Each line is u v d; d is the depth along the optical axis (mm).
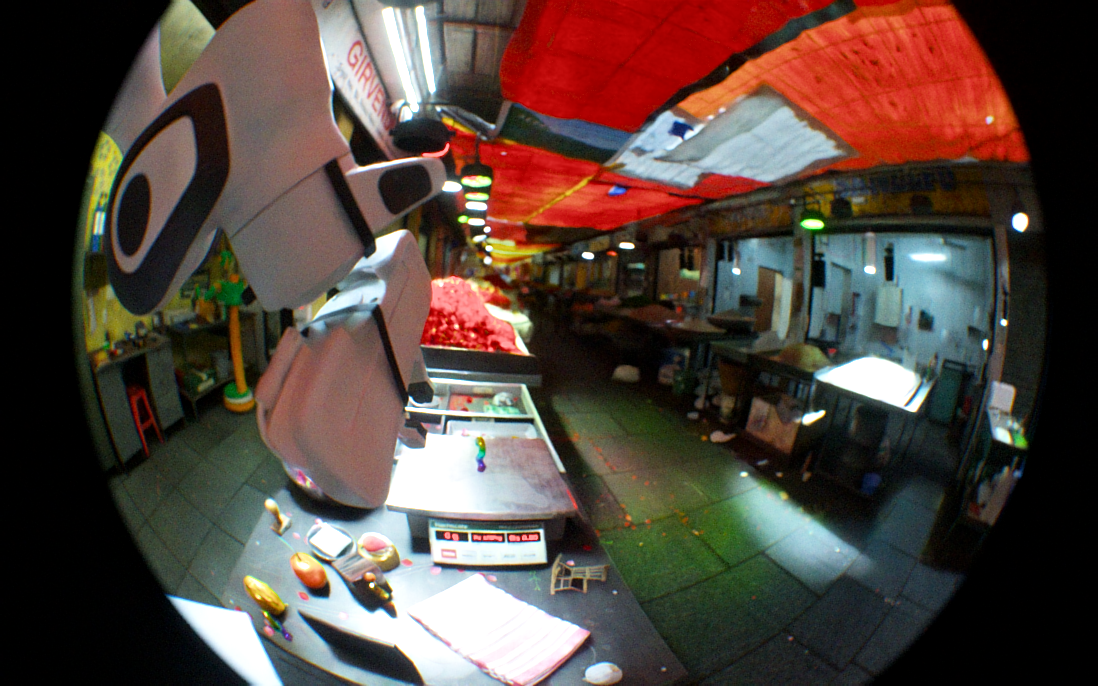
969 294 1310
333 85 1009
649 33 1189
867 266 1840
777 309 6419
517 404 1499
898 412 1103
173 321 1043
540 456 705
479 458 600
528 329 3605
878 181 2092
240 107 58
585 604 371
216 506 574
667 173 3284
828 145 1679
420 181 158
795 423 2248
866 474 1371
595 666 201
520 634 282
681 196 4436
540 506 514
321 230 115
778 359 2709
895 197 1869
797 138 1767
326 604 204
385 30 1027
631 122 2169
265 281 104
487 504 499
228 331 1872
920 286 2629
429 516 468
